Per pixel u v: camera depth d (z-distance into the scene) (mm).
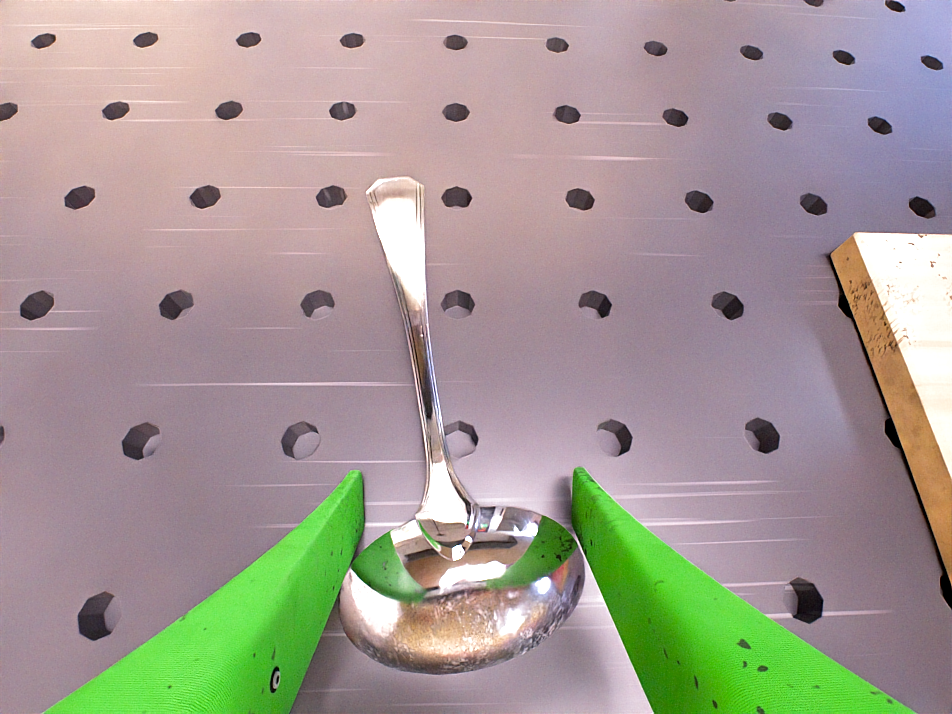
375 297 182
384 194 198
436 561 121
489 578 120
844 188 213
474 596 119
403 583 120
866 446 165
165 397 163
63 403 161
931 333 165
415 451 159
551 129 221
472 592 119
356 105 223
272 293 181
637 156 216
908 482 160
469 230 196
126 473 152
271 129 215
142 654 65
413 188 200
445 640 118
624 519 107
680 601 77
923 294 172
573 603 133
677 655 72
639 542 97
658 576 85
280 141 212
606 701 132
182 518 148
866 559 150
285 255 188
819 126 229
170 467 154
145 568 141
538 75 236
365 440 160
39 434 156
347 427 161
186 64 231
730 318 195
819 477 160
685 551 149
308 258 188
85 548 143
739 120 228
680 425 166
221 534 146
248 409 162
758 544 150
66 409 160
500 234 196
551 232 197
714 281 190
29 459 153
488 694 132
